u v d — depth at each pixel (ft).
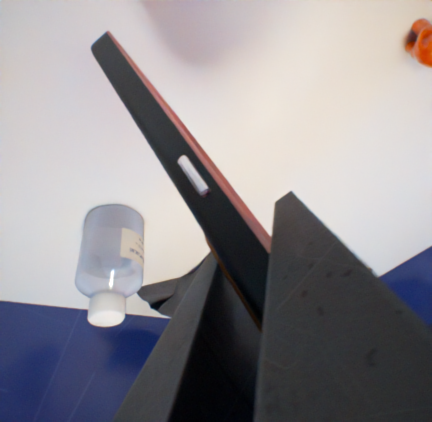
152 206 1.135
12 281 1.366
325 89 0.881
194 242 1.324
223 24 0.729
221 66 0.798
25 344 1.412
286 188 1.152
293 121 0.944
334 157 1.070
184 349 0.194
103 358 1.534
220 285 0.247
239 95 0.861
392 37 0.800
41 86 0.782
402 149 1.082
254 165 1.051
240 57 0.787
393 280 1.692
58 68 0.756
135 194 1.082
